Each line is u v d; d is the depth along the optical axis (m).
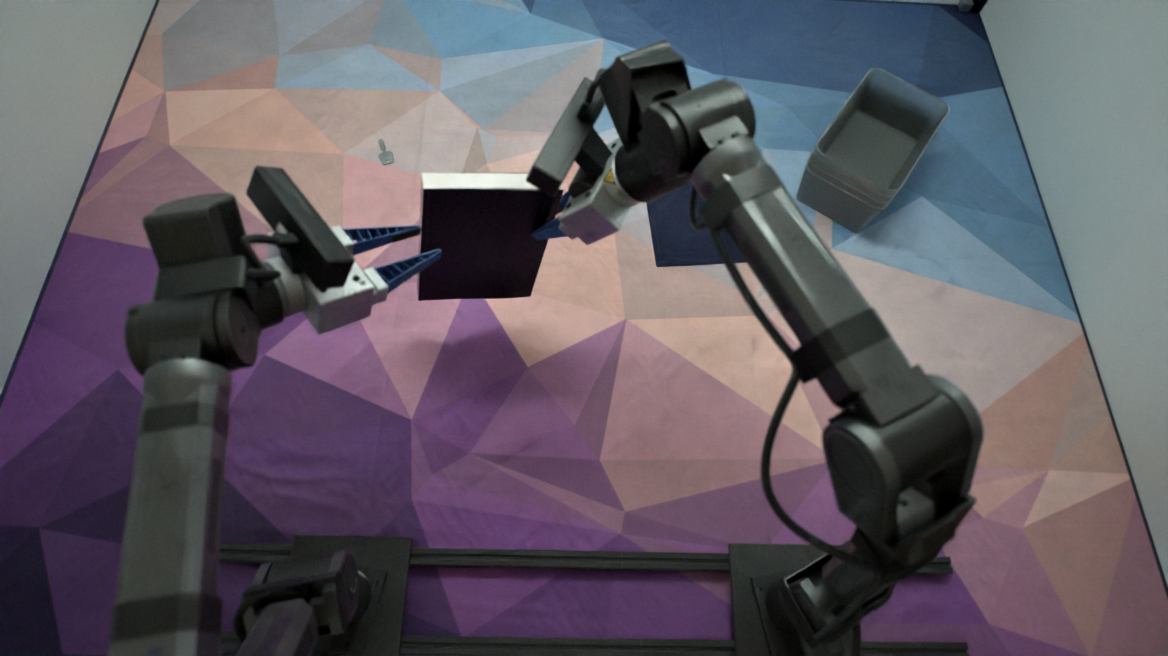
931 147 1.114
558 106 1.118
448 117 1.099
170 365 0.453
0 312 0.873
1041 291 1.006
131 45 1.122
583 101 0.630
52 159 0.955
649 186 0.601
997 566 0.837
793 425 0.904
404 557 0.789
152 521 0.410
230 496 0.836
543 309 0.961
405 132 1.083
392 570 0.783
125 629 0.378
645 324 0.957
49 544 0.804
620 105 0.576
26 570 0.791
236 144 1.061
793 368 0.486
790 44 1.200
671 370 0.930
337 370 0.911
